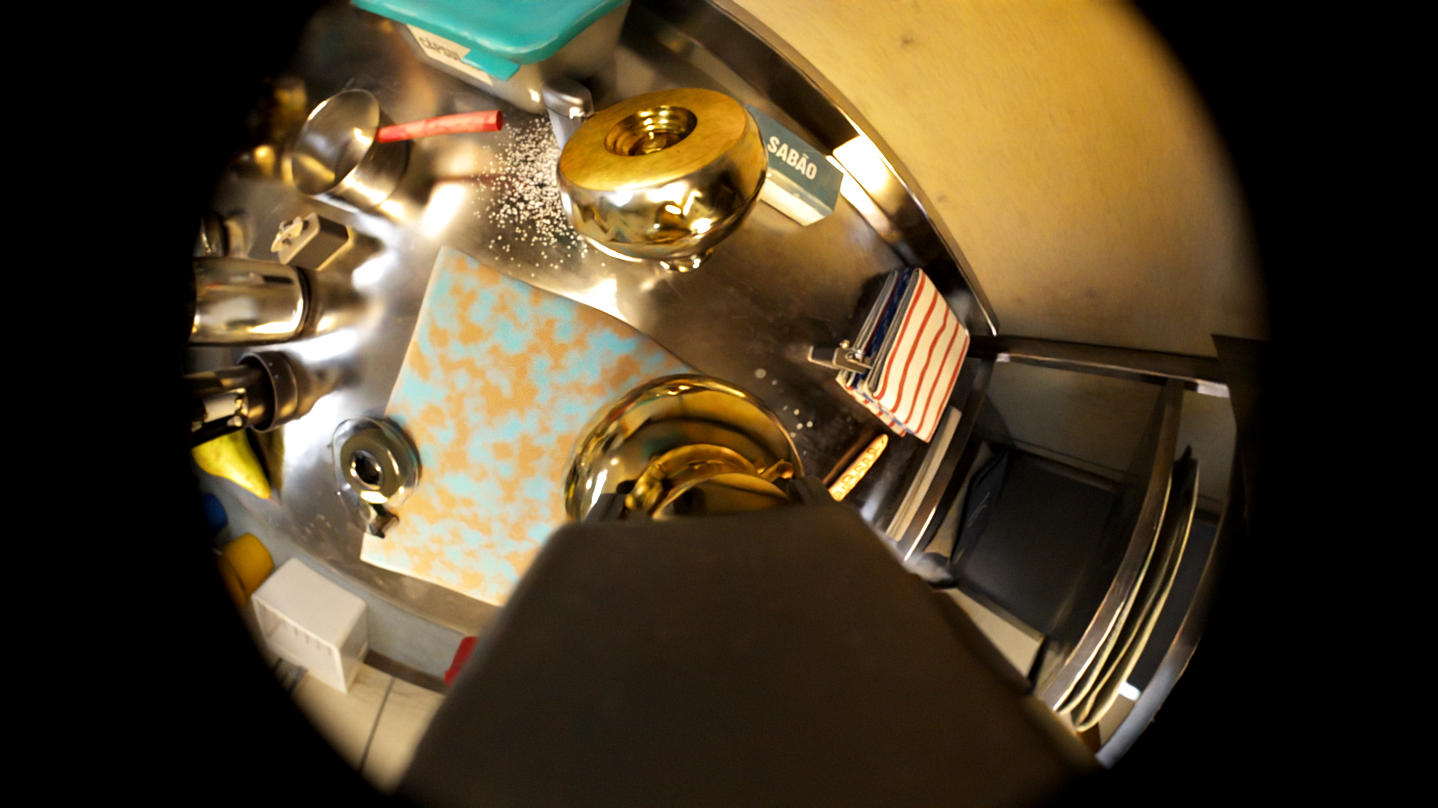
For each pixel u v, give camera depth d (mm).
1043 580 528
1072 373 326
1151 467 153
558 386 208
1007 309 327
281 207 81
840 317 305
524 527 208
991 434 612
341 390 135
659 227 123
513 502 203
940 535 578
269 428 86
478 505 191
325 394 127
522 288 188
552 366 205
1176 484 156
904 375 299
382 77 99
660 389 122
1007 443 684
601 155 122
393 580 157
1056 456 608
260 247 76
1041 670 209
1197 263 83
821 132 238
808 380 299
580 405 217
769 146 200
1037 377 402
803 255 276
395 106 115
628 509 88
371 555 147
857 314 314
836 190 229
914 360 305
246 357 72
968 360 512
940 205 261
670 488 78
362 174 97
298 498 111
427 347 164
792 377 290
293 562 467
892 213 288
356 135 103
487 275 176
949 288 341
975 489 580
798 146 210
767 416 133
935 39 120
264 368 84
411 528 166
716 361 257
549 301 197
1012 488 747
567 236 196
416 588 167
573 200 119
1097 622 127
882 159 231
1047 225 192
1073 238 180
